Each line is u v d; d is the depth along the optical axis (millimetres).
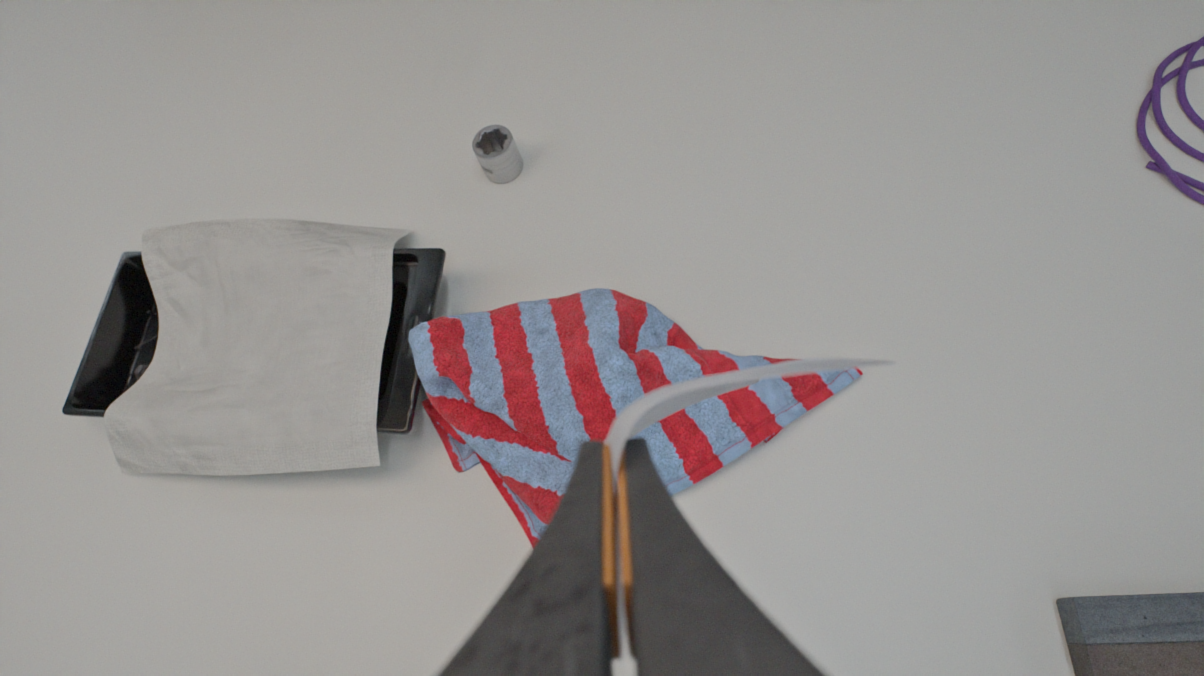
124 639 534
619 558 112
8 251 701
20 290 680
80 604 550
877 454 493
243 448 529
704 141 613
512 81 674
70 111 762
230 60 750
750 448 492
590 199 610
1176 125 547
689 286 564
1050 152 556
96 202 706
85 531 573
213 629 525
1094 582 443
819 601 465
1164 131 542
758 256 564
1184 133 543
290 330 563
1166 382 479
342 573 525
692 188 598
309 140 689
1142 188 532
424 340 502
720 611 81
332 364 535
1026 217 539
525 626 82
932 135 578
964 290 526
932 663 442
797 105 611
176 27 784
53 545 573
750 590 474
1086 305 507
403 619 505
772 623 80
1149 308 499
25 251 697
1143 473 461
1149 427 471
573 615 83
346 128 687
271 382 543
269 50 746
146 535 563
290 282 576
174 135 723
